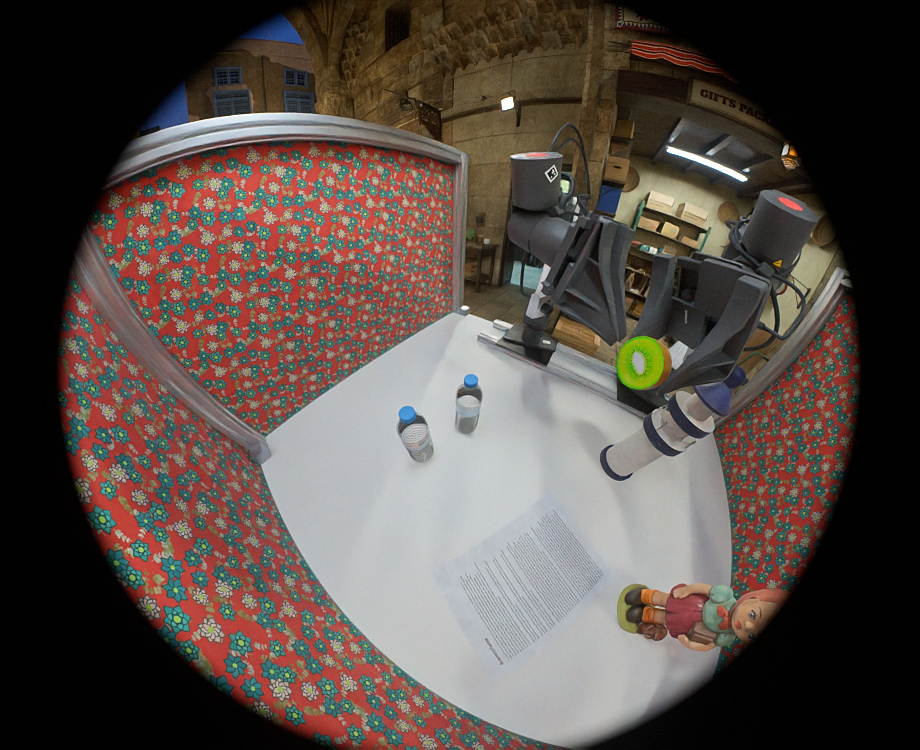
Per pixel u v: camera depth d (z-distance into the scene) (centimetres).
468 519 29.4
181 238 11.2
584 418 45.6
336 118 17.1
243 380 29.4
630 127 74.5
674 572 16.1
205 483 14.0
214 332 21.7
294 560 18.8
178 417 14.9
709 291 9.0
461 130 208.2
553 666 10.2
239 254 20.6
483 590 20.7
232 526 13.6
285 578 14.3
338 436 40.3
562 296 18.4
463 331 75.7
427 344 68.5
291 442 37.6
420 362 60.9
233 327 24.6
